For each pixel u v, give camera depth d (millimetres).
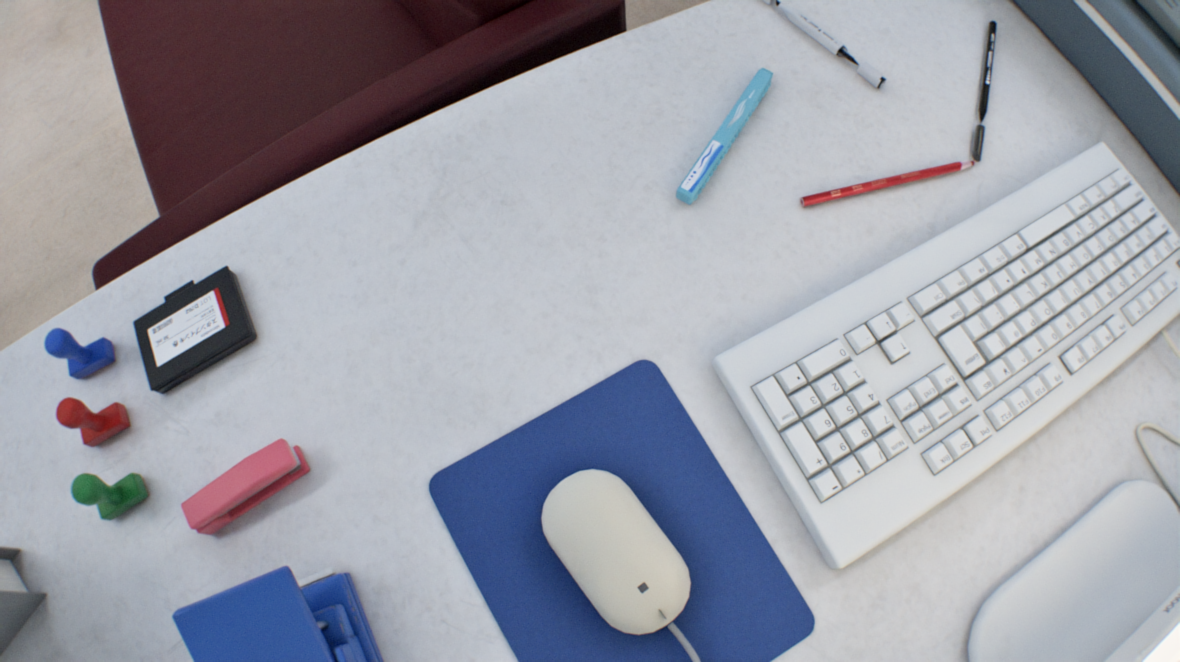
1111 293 456
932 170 518
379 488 446
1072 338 450
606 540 393
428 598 420
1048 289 462
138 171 1416
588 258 503
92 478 396
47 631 405
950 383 436
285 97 866
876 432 427
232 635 352
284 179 593
